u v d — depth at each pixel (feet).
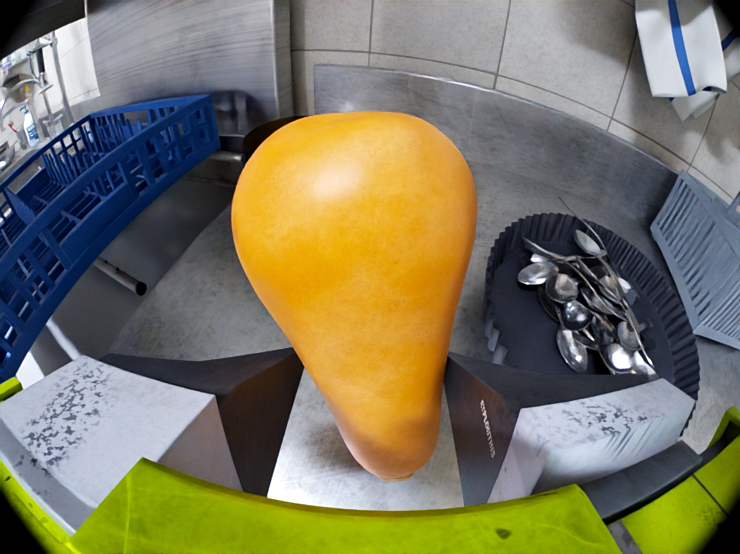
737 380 0.556
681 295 0.859
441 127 1.393
